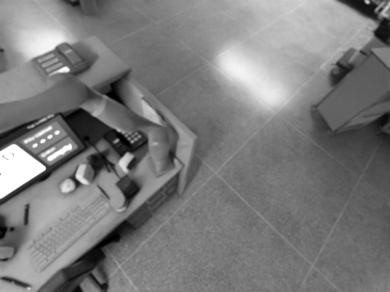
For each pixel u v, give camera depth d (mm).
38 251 892
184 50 2806
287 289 1564
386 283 1653
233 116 2334
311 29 3429
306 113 2480
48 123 798
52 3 3020
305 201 1930
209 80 2574
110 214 1013
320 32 3414
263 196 1910
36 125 767
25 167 843
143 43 2788
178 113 2272
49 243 911
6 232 926
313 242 1755
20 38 2587
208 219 1757
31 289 837
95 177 1095
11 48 2486
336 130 2221
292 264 1654
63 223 957
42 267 868
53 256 890
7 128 515
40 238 918
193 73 2604
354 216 1908
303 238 1763
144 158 1179
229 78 2630
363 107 1911
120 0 3243
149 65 2591
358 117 2011
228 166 2023
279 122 2365
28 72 941
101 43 1090
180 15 3212
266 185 1967
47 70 915
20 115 510
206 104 2378
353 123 2139
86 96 589
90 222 972
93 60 1022
